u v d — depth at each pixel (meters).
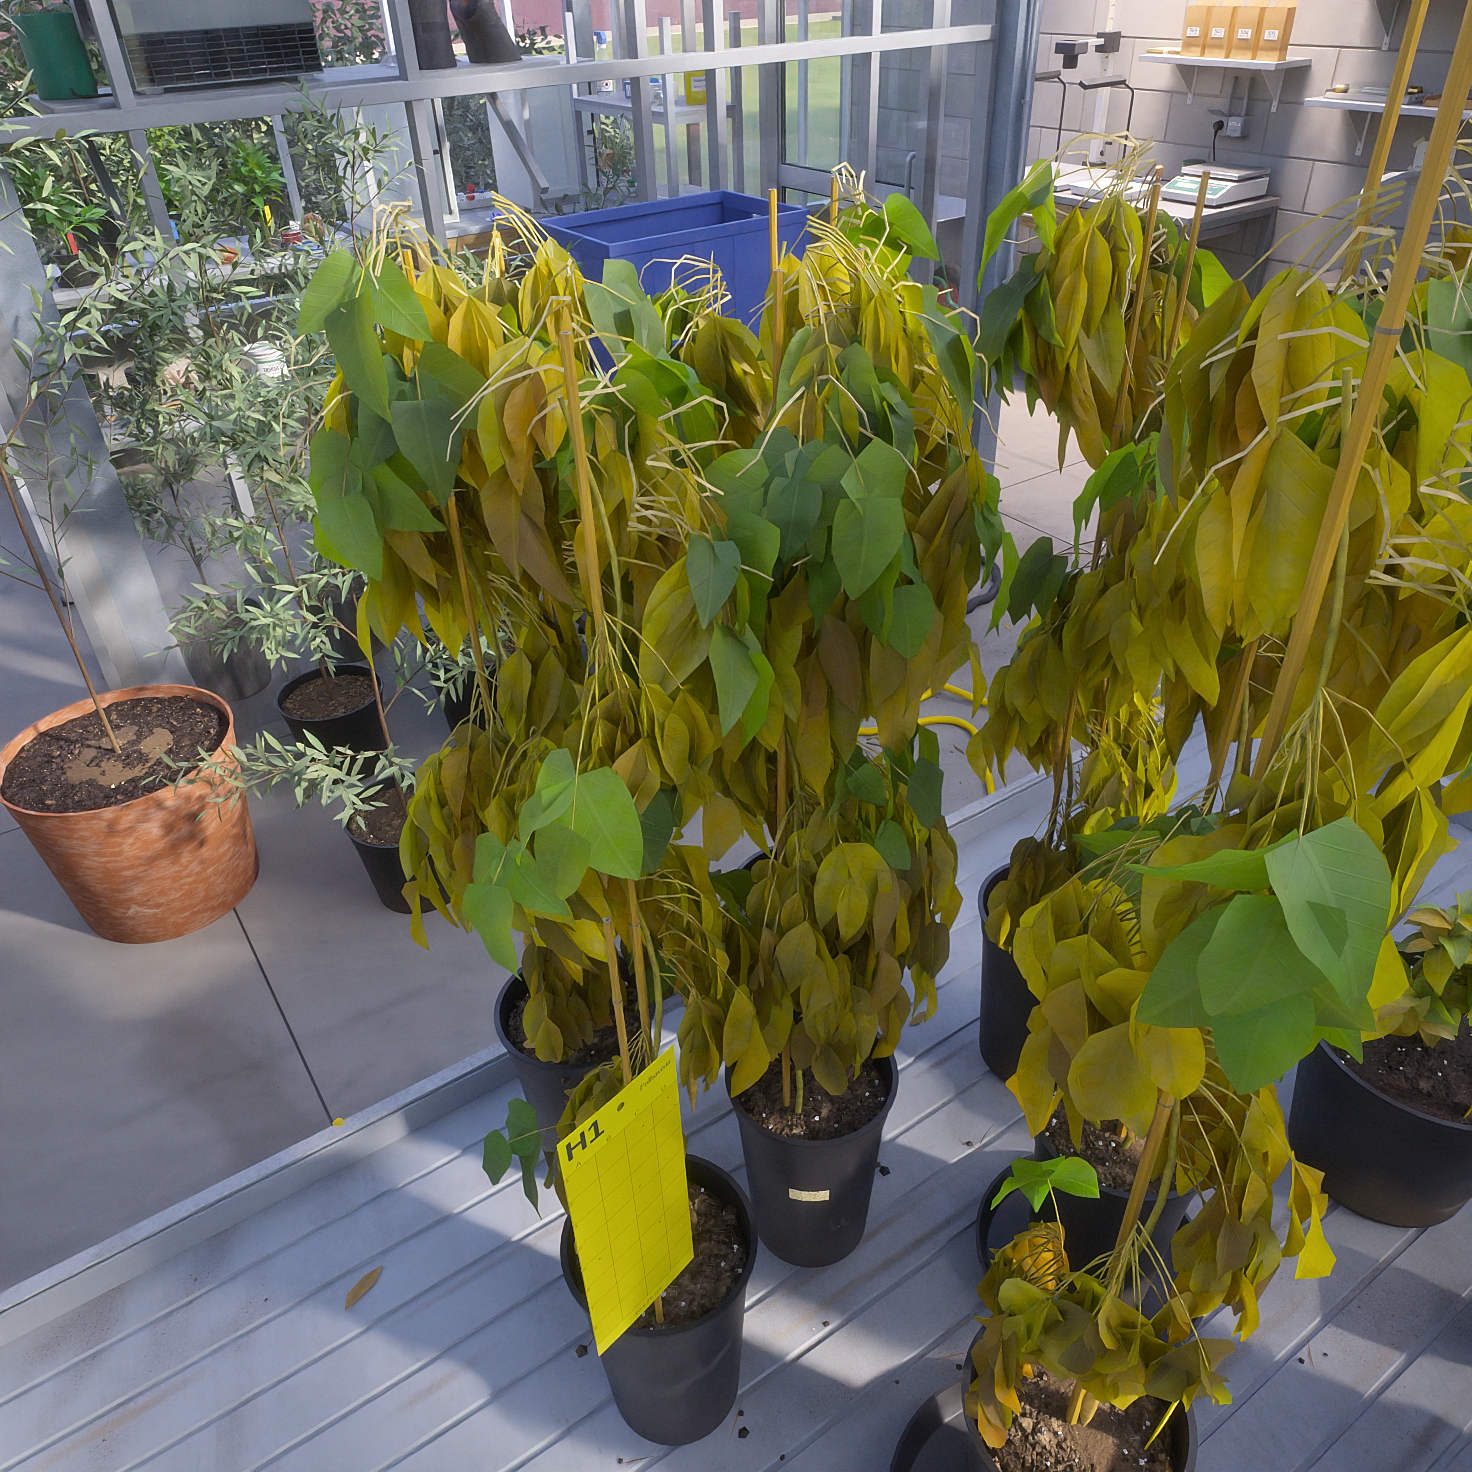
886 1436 1.008
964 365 0.656
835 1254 1.128
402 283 0.647
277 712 3.399
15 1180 2.120
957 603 0.742
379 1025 2.394
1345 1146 1.122
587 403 0.628
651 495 0.647
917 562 0.743
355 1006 2.440
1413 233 0.361
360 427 0.675
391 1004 2.441
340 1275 1.151
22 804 2.416
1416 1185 1.095
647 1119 0.750
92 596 2.888
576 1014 1.040
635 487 0.612
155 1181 2.108
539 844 0.575
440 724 3.315
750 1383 1.050
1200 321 0.434
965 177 6.250
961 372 0.655
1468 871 1.574
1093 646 0.927
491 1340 1.090
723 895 0.821
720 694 0.596
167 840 2.471
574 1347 1.085
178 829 2.477
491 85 2.810
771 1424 1.020
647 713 0.596
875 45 3.346
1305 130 4.684
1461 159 4.257
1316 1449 0.990
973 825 1.647
